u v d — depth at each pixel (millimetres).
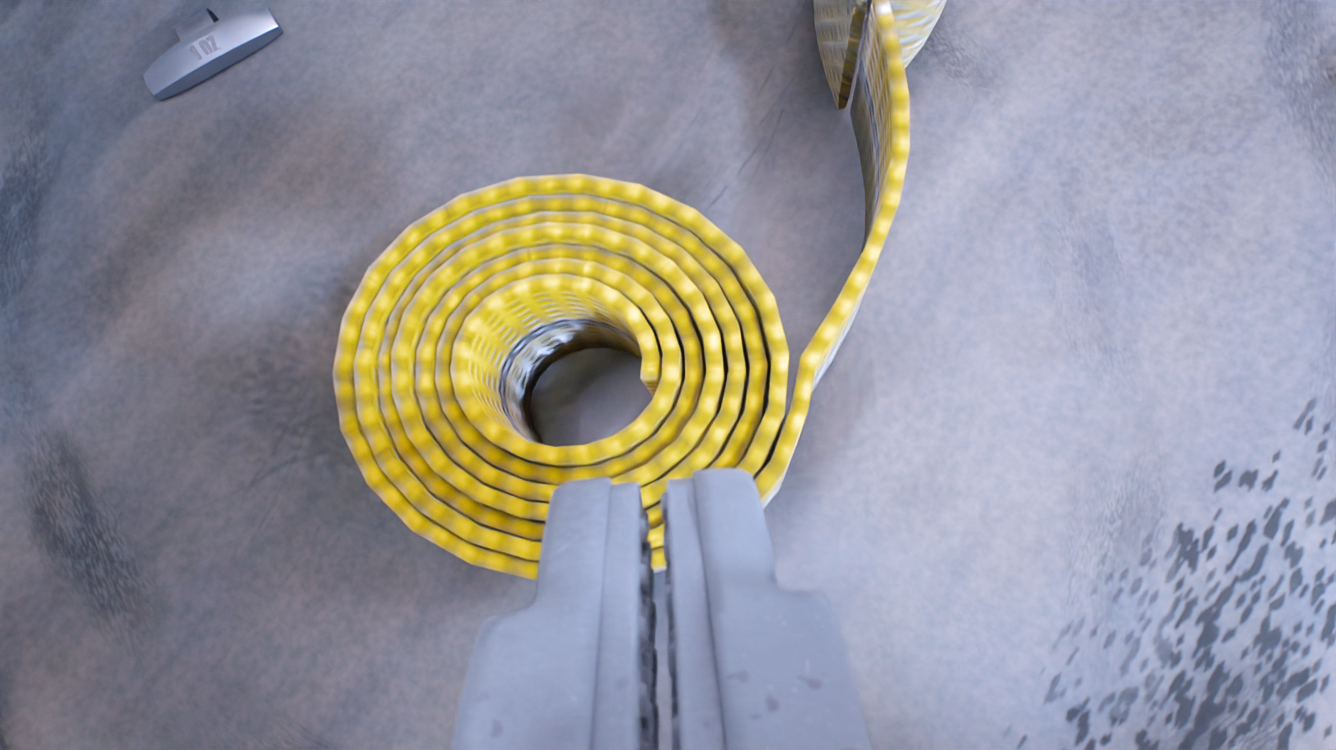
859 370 218
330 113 253
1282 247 215
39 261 250
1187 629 195
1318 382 206
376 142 249
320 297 238
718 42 245
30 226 254
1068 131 228
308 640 215
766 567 78
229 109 257
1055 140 228
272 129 253
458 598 214
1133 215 221
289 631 216
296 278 240
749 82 241
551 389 225
